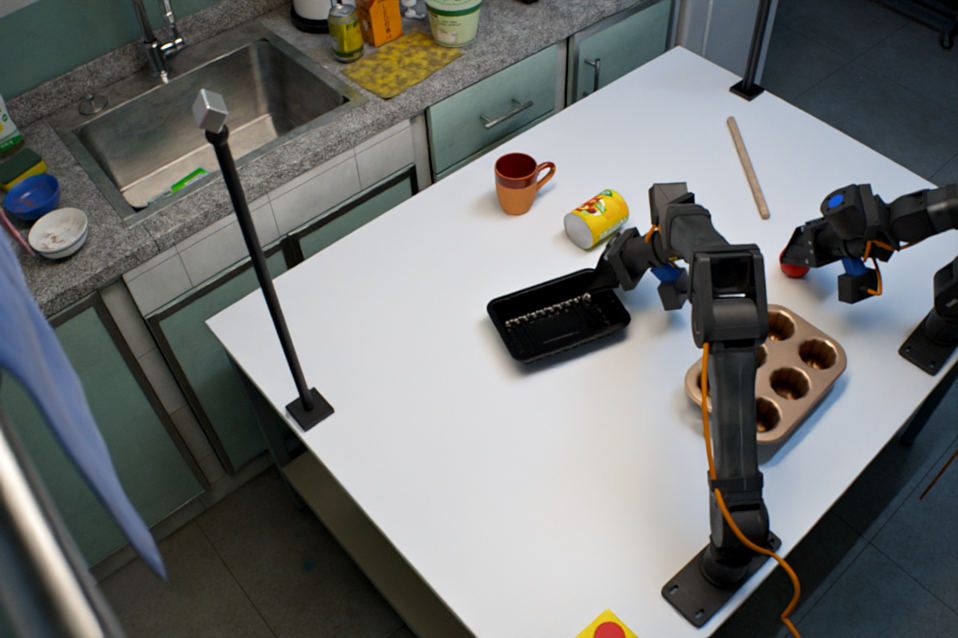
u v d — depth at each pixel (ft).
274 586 6.195
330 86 5.542
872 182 5.420
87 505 5.522
